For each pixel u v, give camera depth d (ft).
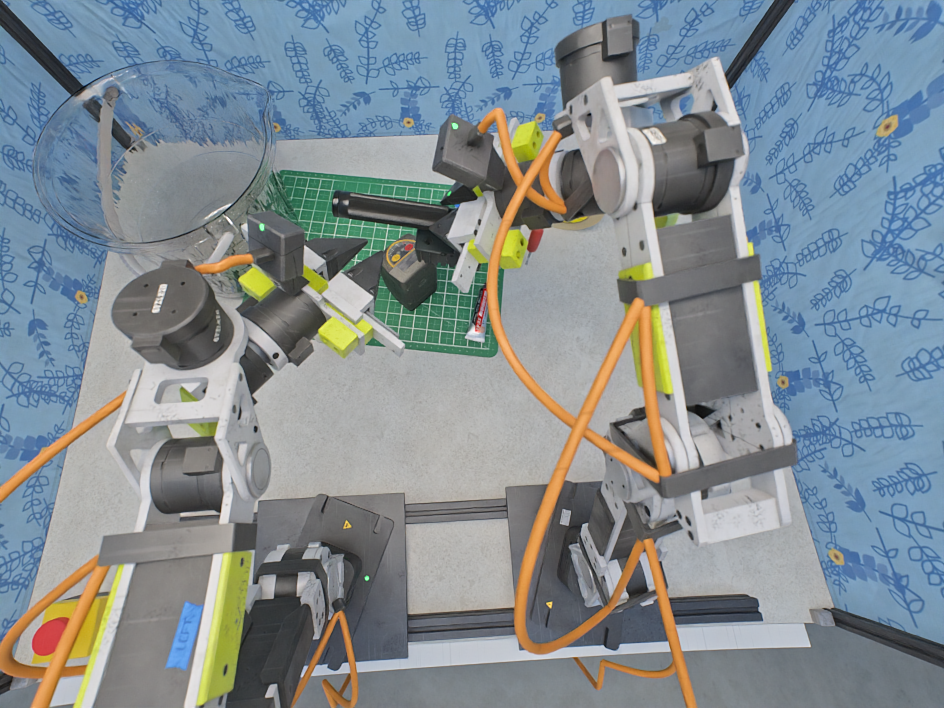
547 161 1.124
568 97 1.134
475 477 2.430
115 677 0.886
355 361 2.615
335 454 2.456
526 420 2.526
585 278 2.795
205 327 1.018
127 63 2.516
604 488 1.438
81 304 2.585
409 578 2.276
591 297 2.756
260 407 2.527
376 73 2.633
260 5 2.250
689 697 1.144
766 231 2.563
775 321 2.526
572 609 2.109
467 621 2.134
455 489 2.410
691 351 0.916
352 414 2.522
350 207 1.586
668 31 2.498
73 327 2.523
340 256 1.467
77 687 2.140
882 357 1.946
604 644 2.089
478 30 2.421
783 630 2.243
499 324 1.022
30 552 2.236
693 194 0.898
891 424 1.927
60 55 2.474
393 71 2.626
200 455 1.028
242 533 1.032
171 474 1.039
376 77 2.658
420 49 2.505
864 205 1.997
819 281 2.230
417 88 2.746
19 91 2.328
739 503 0.959
